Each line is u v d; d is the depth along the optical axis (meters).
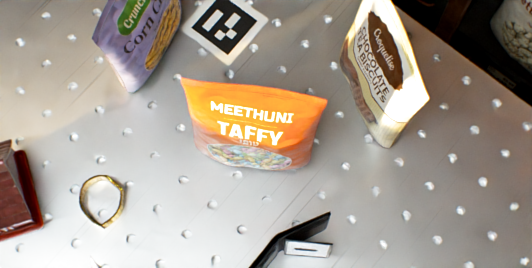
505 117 1.154
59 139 1.145
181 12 1.168
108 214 1.115
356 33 1.067
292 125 0.993
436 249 1.101
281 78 1.170
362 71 1.056
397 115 1.026
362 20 1.044
